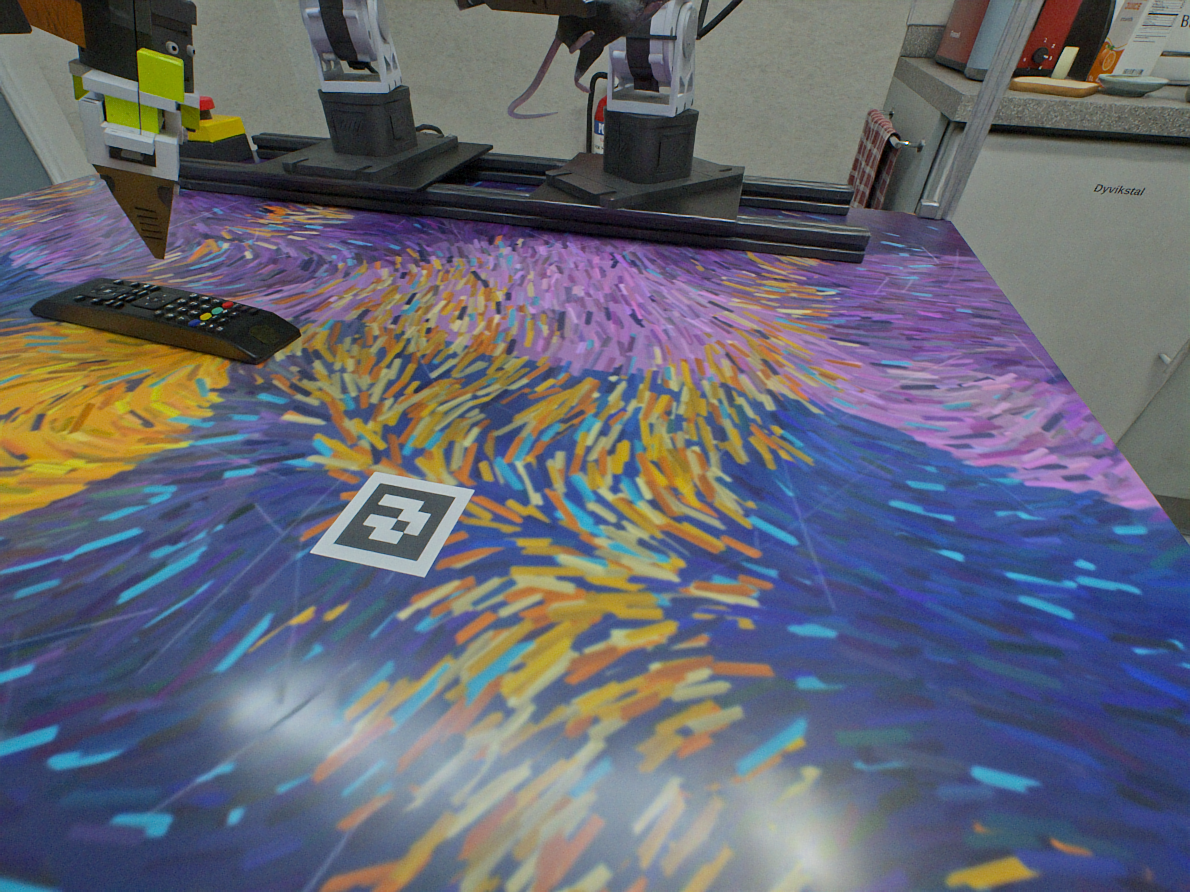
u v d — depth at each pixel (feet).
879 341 1.507
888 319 1.609
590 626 0.823
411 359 1.376
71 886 0.576
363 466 1.075
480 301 1.629
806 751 0.697
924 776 0.678
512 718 0.718
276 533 0.942
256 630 0.804
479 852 0.608
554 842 0.616
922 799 0.659
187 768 0.664
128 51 1.090
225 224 2.058
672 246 2.005
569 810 0.641
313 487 1.028
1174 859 0.619
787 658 0.792
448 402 1.242
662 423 1.204
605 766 0.677
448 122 5.553
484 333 1.485
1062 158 3.050
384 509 0.989
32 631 0.794
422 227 2.088
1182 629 0.845
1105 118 2.858
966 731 0.720
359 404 1.228
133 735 0.690
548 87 5.158
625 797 0.652
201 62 4.651
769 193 2.348
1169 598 0.888
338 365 1.346
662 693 0.748
